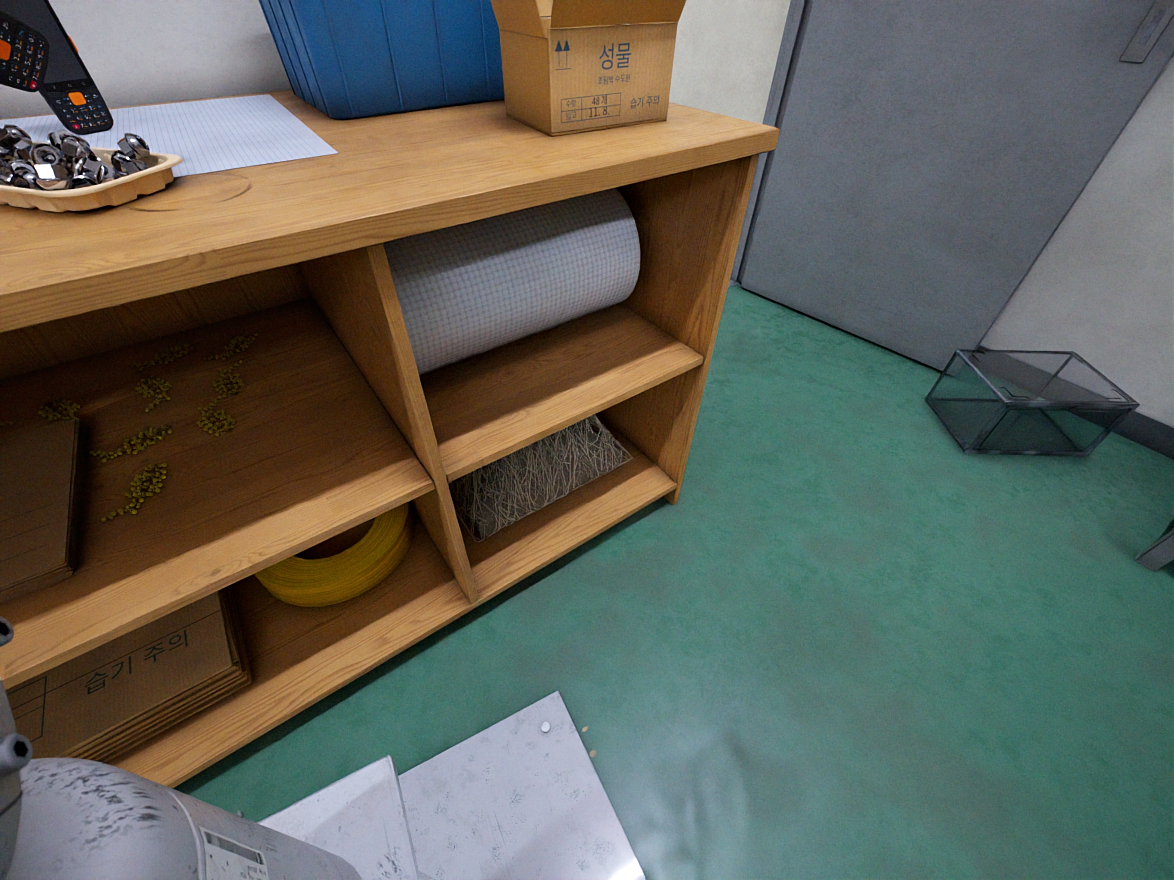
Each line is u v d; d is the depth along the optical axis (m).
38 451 0.757
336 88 0.718
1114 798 0.849
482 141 0.660
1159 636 1.054
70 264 0.389
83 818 0.123
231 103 0.837
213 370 0.948
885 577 1.155
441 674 0.997
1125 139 1.272
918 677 0.993
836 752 0.898
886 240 1.670
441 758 0.880
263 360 0.972
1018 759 0.890
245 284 1.071
